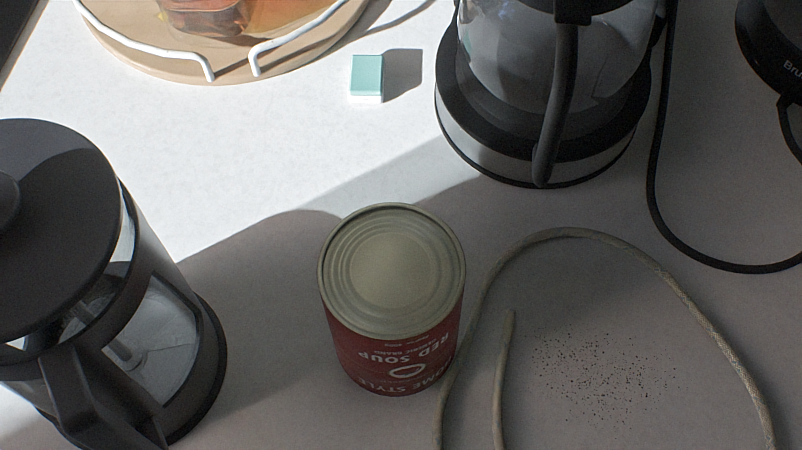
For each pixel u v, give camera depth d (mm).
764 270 550
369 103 618
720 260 554
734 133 608
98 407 345
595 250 563
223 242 566
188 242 566
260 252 562
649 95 566
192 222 573
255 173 591
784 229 571
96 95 623
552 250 563
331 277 436
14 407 513
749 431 506
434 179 589
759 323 539
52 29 653
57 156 360
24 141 364
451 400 515
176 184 587
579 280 553
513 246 556
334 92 625
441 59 579
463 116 556
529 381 521
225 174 591
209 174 591
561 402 514
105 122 612
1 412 511
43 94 624
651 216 573
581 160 548
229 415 510
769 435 498
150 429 460
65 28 653
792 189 586
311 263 559
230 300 546
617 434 505
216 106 619
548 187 574
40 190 352
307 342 532
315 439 504
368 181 588
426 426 507
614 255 562
